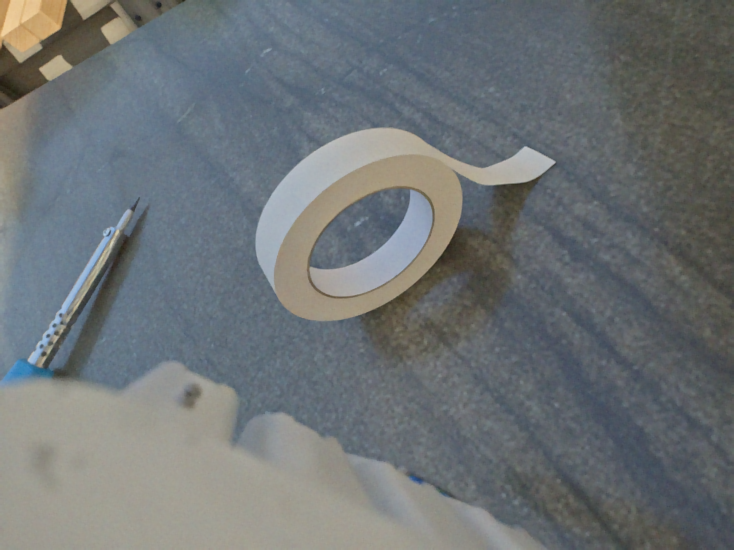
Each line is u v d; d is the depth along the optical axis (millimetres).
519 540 90
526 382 229
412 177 215
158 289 356
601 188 245
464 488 225
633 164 242
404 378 255
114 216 408
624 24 270
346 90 343
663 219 228
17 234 463
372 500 87
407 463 240
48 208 455
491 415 231
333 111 341
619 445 206
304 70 369
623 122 251
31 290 423
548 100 274
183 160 394
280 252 207
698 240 219
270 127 363
